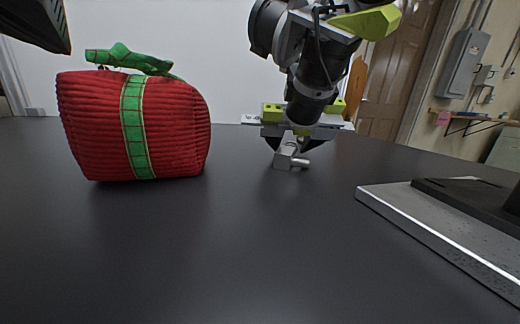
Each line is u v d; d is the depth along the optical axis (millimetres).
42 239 115
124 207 153
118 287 90
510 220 138
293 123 261
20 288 86
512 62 2048
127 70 596
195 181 212
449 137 2171
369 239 140
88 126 152
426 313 91
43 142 307
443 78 1744
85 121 151
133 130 161
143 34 577
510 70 2044
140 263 104
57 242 113
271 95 776
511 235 133
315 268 111
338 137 644
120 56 145
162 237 125
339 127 282
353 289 100
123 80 172
